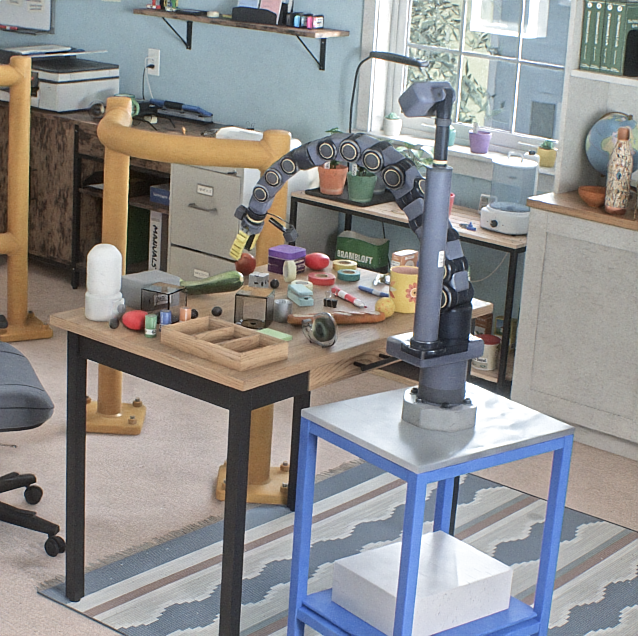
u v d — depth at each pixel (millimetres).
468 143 5706
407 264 3919
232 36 6276
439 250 3026
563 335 4986
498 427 3223
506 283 5623
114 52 6764
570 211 4847
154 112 6540
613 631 3785
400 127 5828
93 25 6820
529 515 4469
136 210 6502
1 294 6433
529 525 4399
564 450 3249
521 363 5111
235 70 6304
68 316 3564
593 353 4922
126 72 6738
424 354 3068
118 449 4817
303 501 3313
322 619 3346
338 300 3818
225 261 5730
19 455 4722
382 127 5946
